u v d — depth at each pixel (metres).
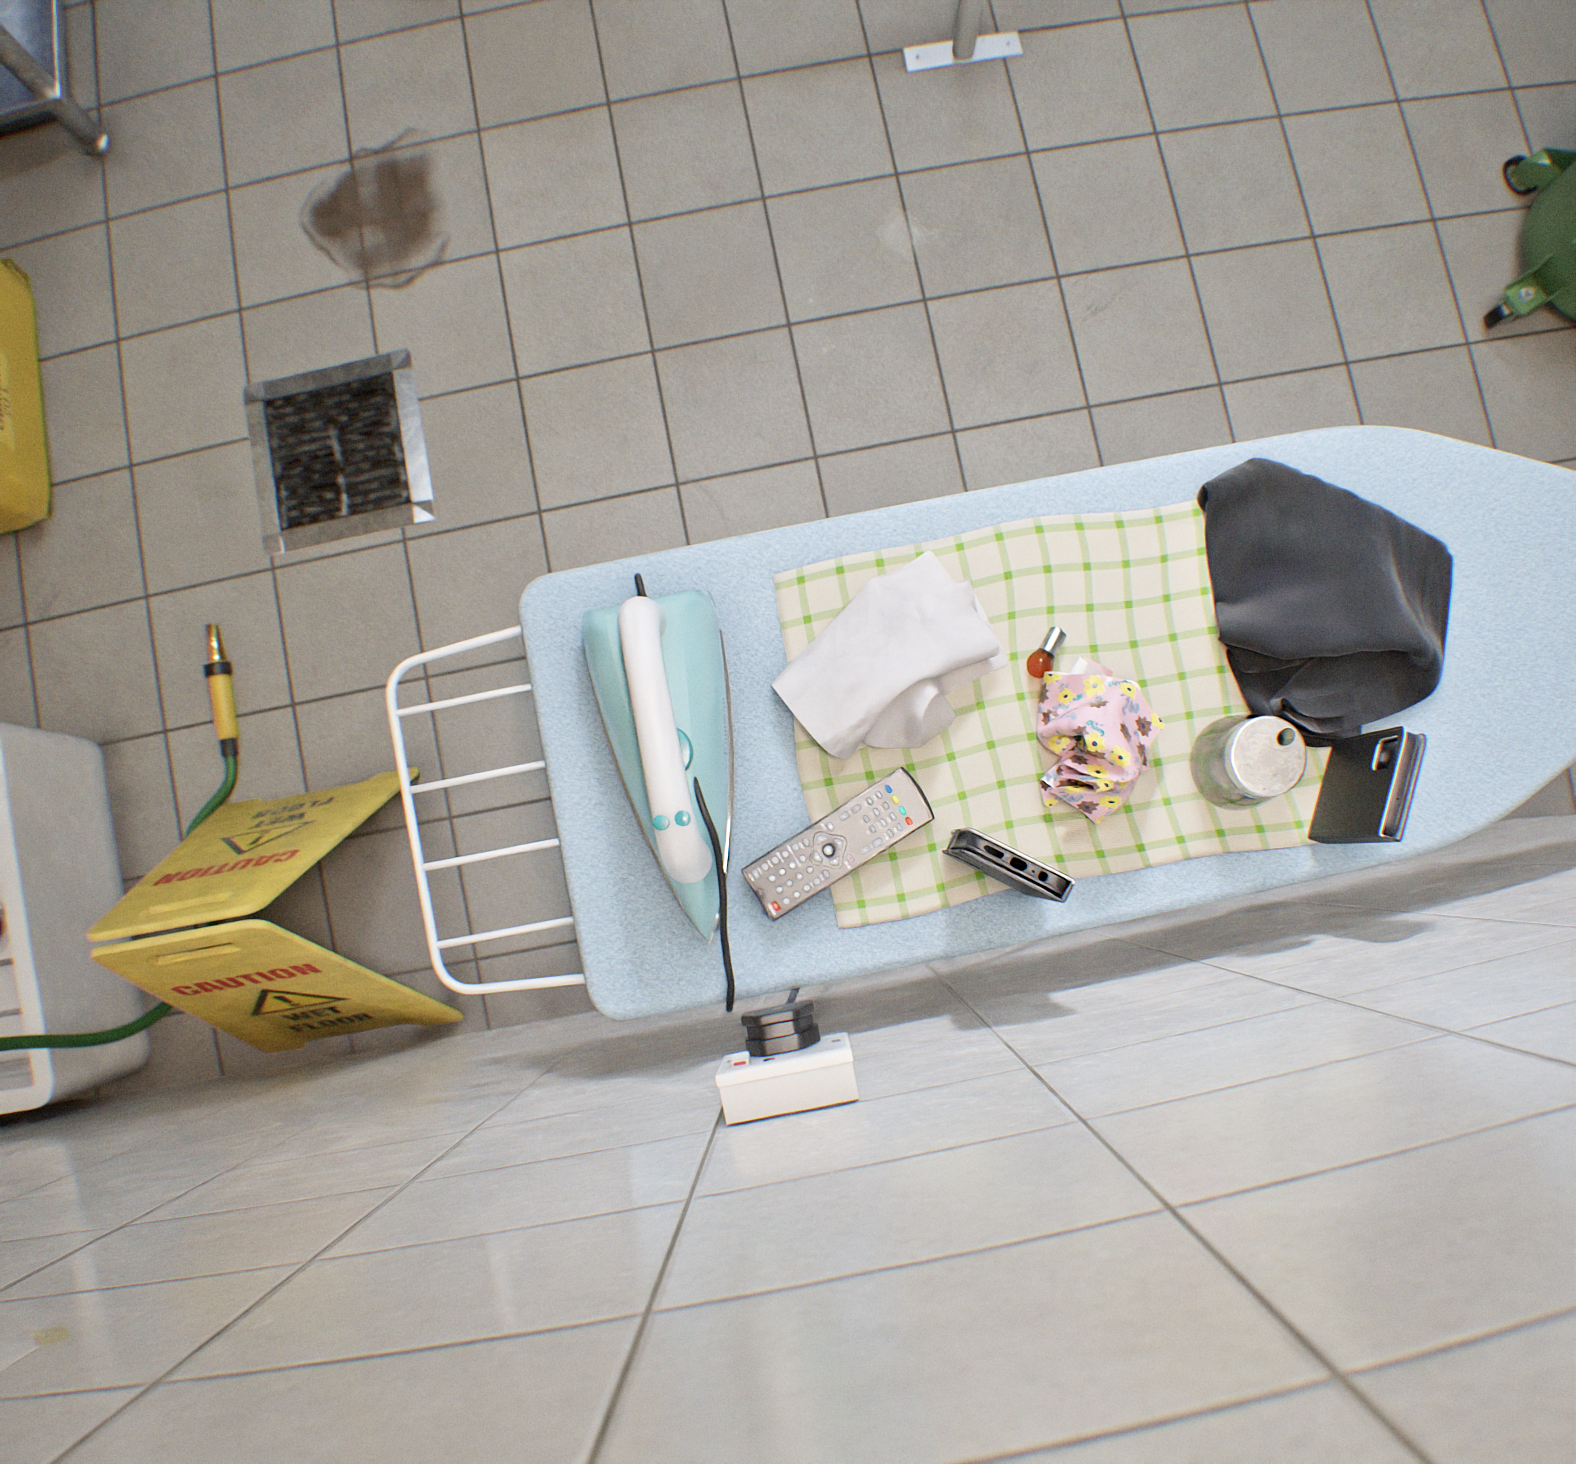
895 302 2.248
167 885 1.722
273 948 1.645
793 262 2.254
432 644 2.203
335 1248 0.786
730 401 2.235
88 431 2.232
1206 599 1.320
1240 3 2.295
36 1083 1.831
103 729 2.191
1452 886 1.472
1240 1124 0.684
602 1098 1.214
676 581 1.322
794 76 2.281
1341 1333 0.402
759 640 1.317
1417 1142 0.580
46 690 2.197
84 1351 0.629
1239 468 1.315
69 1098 2.143
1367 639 1.272
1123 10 2.292
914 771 1.307
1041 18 2.290
